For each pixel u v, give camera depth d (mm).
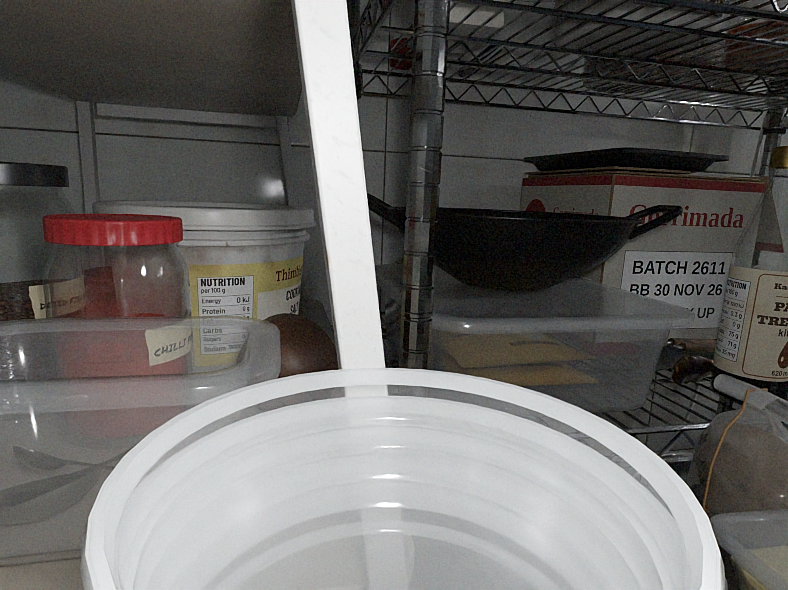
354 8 728
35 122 725
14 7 295
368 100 823
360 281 163
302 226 433
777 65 639
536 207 811
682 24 514
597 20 494
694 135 975
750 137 1005
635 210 641
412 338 392
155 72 451
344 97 151
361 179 157
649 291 670
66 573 205
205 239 385
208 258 391
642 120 943
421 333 391
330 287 164
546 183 780
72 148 742
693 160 654
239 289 407
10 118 717
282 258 432
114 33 339
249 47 358
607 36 557
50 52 396
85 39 356
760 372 507
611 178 628
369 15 503
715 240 678
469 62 579
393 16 806
